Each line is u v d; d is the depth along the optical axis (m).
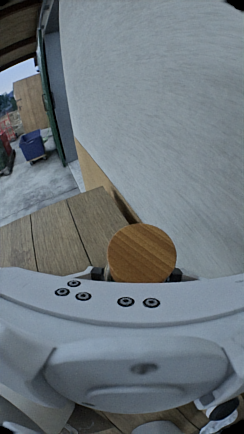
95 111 0.419
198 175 0.183
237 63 0.051
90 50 0.246
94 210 0.462
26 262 0.350
